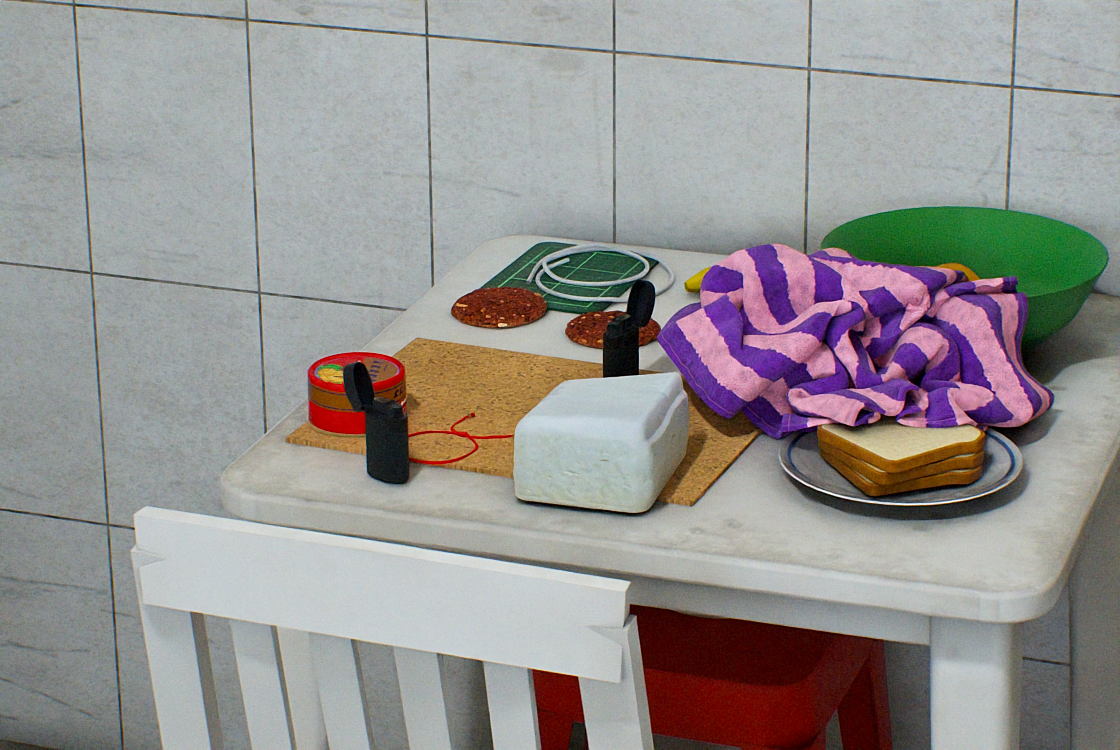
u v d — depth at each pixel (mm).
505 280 3044
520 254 3124
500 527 2505
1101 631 3040
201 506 3473
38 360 3479
